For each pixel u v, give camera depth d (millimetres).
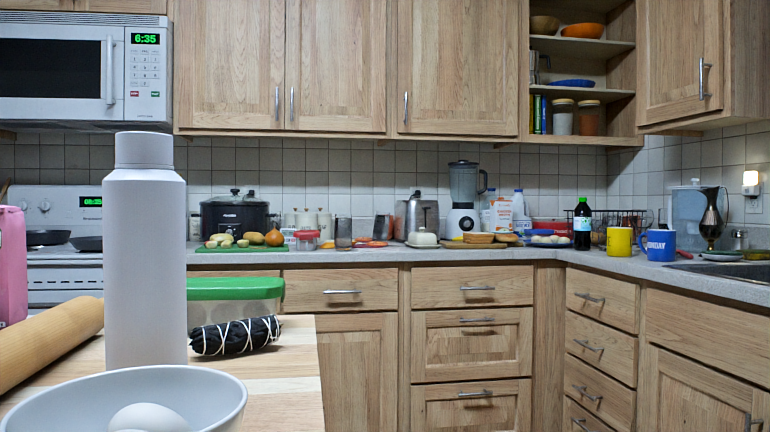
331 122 2092
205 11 1999
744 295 1086
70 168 2229
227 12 2013
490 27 2195
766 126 1704
